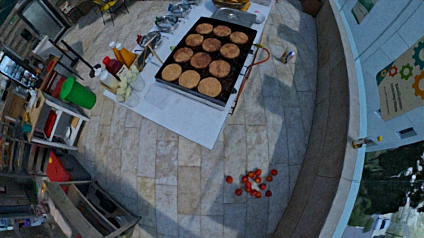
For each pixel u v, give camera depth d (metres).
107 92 0.862
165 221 1.332
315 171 1.138
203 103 0.801
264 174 1.447
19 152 0.715
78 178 1.222
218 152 1.538
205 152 1.544
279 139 1.546
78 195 0.968
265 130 1.583
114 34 2.262
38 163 1.009
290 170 1.438
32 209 0.382
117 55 0.747
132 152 1.569
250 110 1.657
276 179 1.422
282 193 1.370
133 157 1.552
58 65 2.264
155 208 1.380
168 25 0.931
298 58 1.868
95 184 1.355
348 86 0.956
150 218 1.340
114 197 1.408
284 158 1.482
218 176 1.466
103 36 2.299
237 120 1.629
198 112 0.787
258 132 1.581
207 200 1.396
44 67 1.229
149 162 1.531
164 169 1.505
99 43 2.236
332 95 1.260
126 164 1.529
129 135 1.630
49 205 0.581
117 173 1.497
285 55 1.700
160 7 2.409
